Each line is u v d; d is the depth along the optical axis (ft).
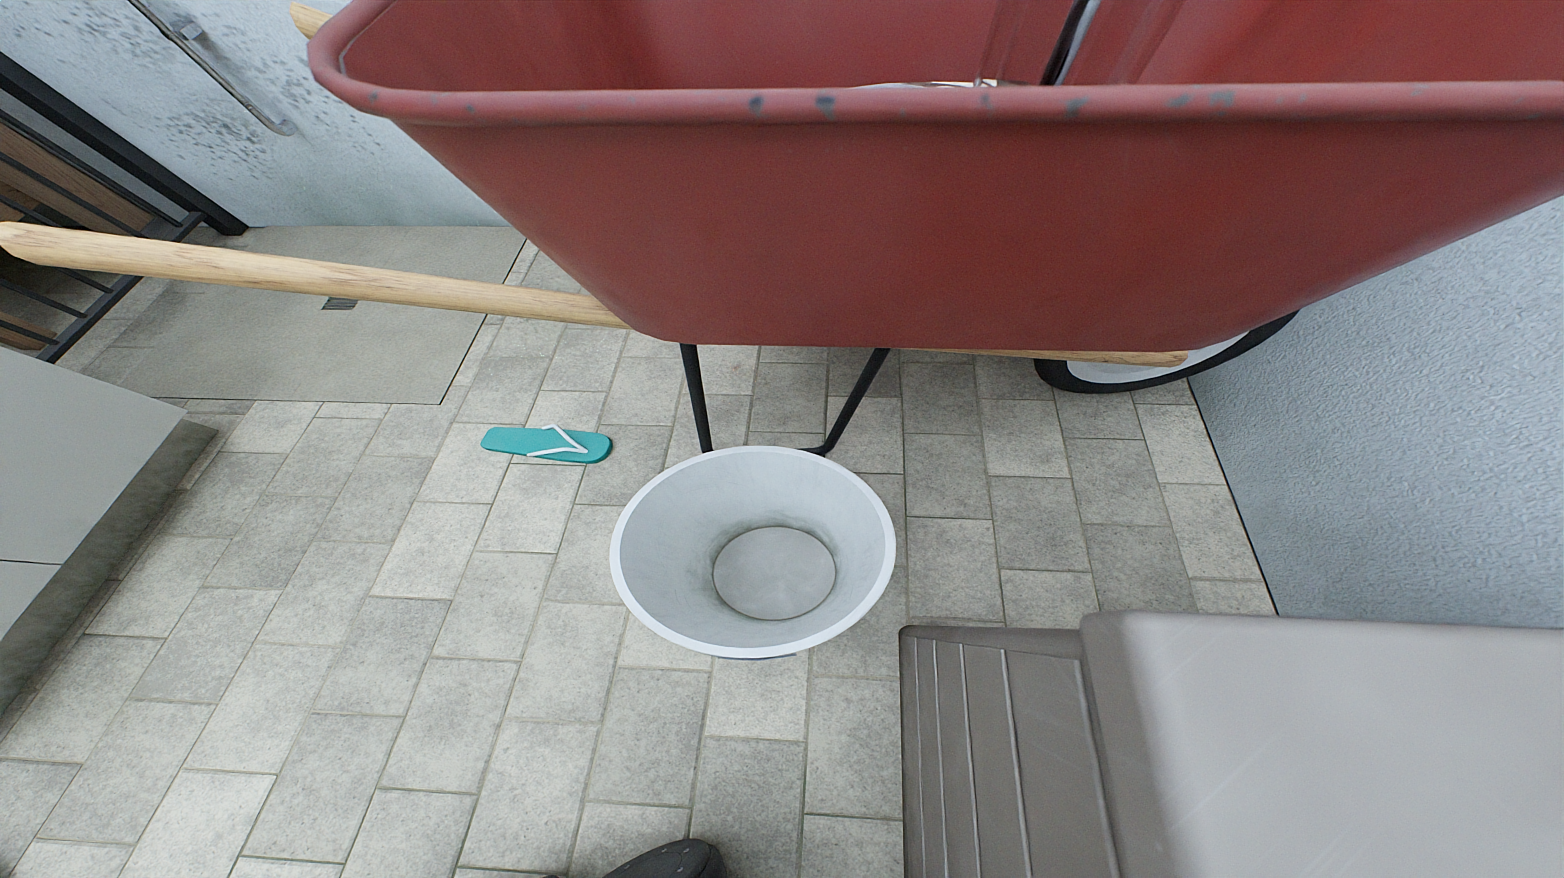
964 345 1.347
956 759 1.221
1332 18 1.294
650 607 1.426
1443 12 1.068
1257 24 1.504
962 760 1.175
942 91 0.613
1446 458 1.637
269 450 2.786
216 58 2.623
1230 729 0.482
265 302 3.358
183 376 3.055
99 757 2.061
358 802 1.955
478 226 3.696
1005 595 2.270
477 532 2.504
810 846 1.843
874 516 1.525
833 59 1.807
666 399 2.872
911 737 1.747
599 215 0.879
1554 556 1.385
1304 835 0.440
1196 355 2.357
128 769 2.036
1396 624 0.534
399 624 2.289
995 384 2.852
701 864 1.546
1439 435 1.660
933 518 2.470
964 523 2.443
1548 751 0.465
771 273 1.039
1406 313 1.776
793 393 2.864
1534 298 1.456
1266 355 2.332
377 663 2.209
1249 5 1.516
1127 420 2.704
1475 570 1.549
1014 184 0.770
